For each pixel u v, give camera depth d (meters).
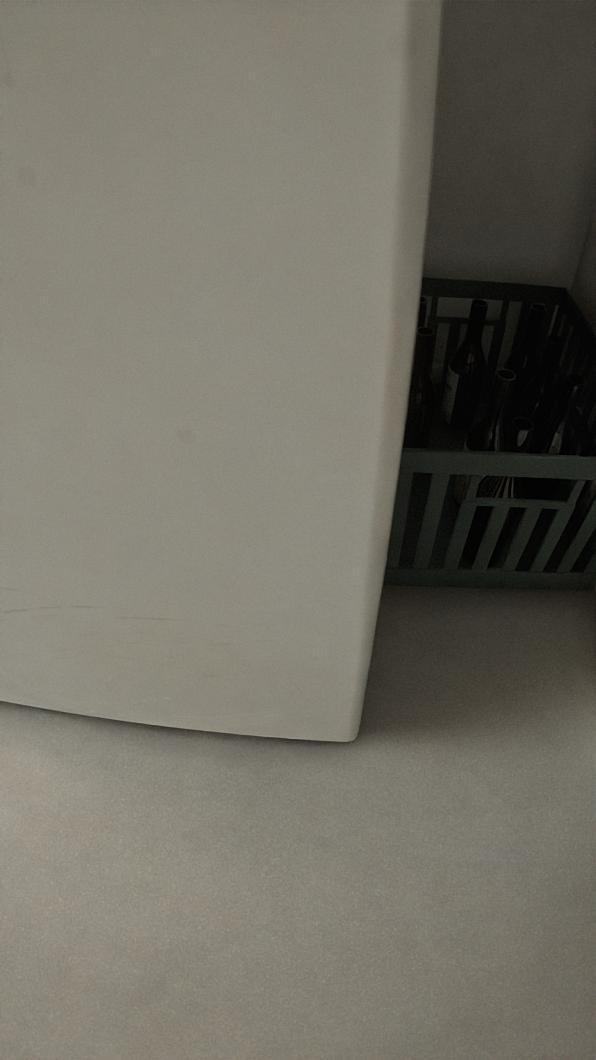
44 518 0.269
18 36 0.109
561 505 0.541
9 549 0.296
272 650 0.358
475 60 0.550
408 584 0.673
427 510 0.567
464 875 0.448
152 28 0.109
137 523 0.265
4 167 0.138
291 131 0.129
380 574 0.286
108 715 0.515
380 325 0.173
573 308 0.712
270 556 0.276
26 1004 0.364
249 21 0.108
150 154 0.135
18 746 0.548
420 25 0.106
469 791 0.505
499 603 0.658
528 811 0.484
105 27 0.109
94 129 0.130
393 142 0.129
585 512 0.680
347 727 0.468
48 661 0.422
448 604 0.661
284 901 0.442
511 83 0.564
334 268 0.159
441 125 0.620
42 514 0.267
